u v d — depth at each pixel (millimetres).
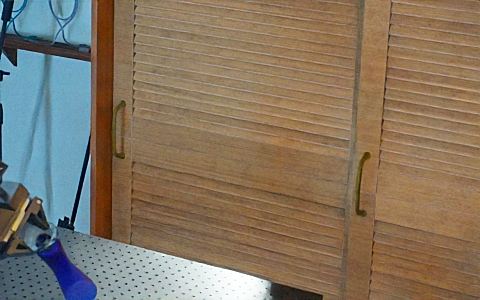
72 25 4253
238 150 3203
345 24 2963
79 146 4360
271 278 3255
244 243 3264
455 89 2832
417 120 2892
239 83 3166
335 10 2969
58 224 4088
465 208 2872
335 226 3105
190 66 3231
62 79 4331
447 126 2855
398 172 2945
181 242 3374
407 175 2933
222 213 3287
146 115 3341
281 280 3228
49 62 4345
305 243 3170
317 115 3070
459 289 2931
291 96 3087
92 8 3257
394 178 2951
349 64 2983
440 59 2827
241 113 3182
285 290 2612
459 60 2806
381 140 2955
